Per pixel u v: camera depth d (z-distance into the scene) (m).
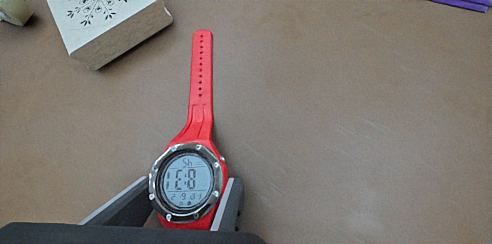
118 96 0.179
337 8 0.179
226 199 0.104
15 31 0.225
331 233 0.125
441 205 0.122
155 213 0.143
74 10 0.176
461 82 0.144
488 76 0.143
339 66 0.161
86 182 0.157
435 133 0.136
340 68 0.160
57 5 0.181
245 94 0.163
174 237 0.065
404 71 0.152
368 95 0.150
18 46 0.217
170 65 0.182
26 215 0.154
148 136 0.163
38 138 0.176
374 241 0.121
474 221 0.118
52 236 0.067
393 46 0.160
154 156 0.156
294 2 0.187
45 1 0.235
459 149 0.131
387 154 0.135
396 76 0.152
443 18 0.162
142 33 0.182
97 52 0.172
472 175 0.125
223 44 0.182
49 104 0.186
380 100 0.148
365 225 0.124
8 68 0.208
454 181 0.126
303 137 0.146
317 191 0.134
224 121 0.158
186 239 0.064
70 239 0.065
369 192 0.130
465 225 0.118
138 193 0.116
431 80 0.148
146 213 0.124
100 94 0.182
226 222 0.086
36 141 0.175
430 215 0.121
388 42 0.162
